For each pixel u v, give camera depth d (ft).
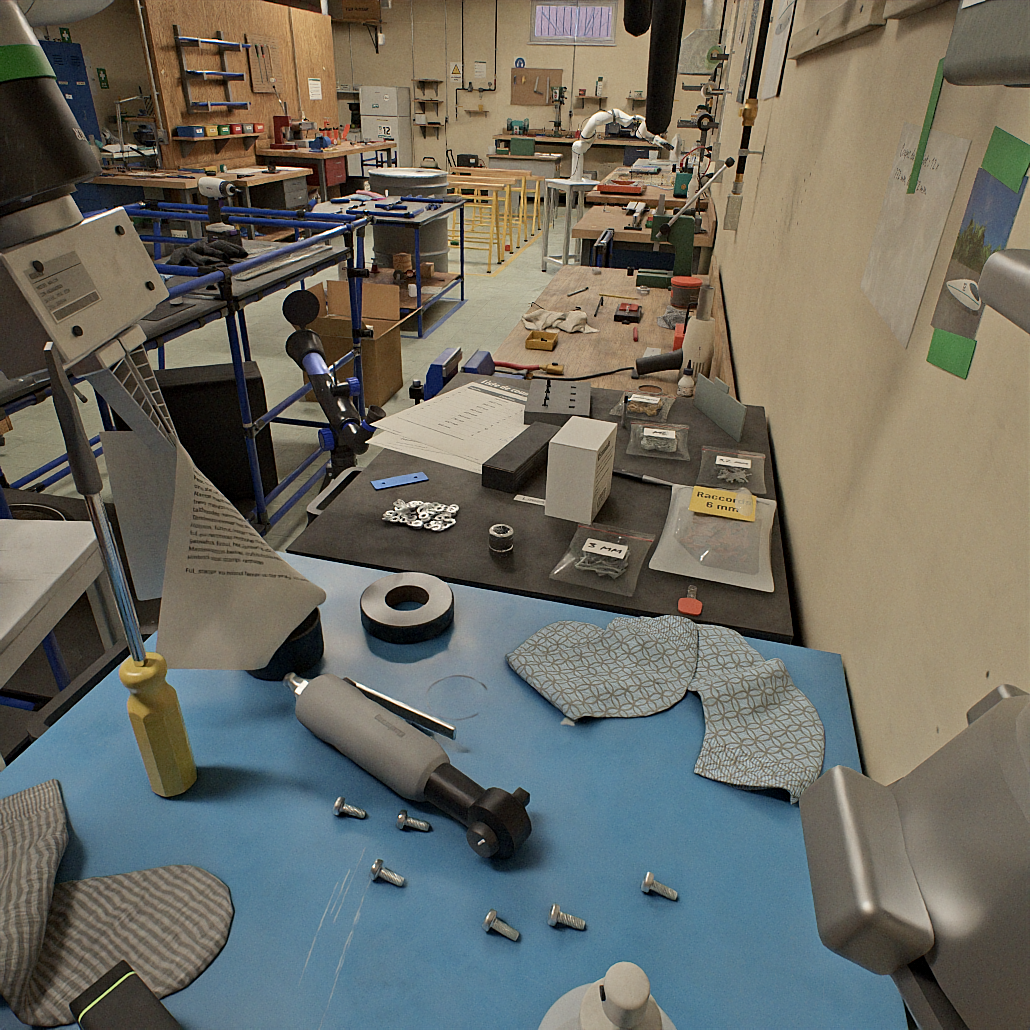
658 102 1.584
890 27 2.541
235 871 1.470
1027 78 0.418
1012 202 1.426
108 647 3.644
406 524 2.853
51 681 5.904
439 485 3.142
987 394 1.430
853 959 0.390
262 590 1.792
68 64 30.473
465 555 2.675
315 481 9.218
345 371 12.236
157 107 18.929
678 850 1.542
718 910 1.431
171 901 1.395
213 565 1.714
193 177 18.062
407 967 1.320
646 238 12.023
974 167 1.642
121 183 17.744
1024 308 0.459
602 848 1.541
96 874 1.455
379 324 12.953
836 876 0.404
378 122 34.834
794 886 1.480
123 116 34.581
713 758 1.751
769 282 4.764
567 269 10.121
